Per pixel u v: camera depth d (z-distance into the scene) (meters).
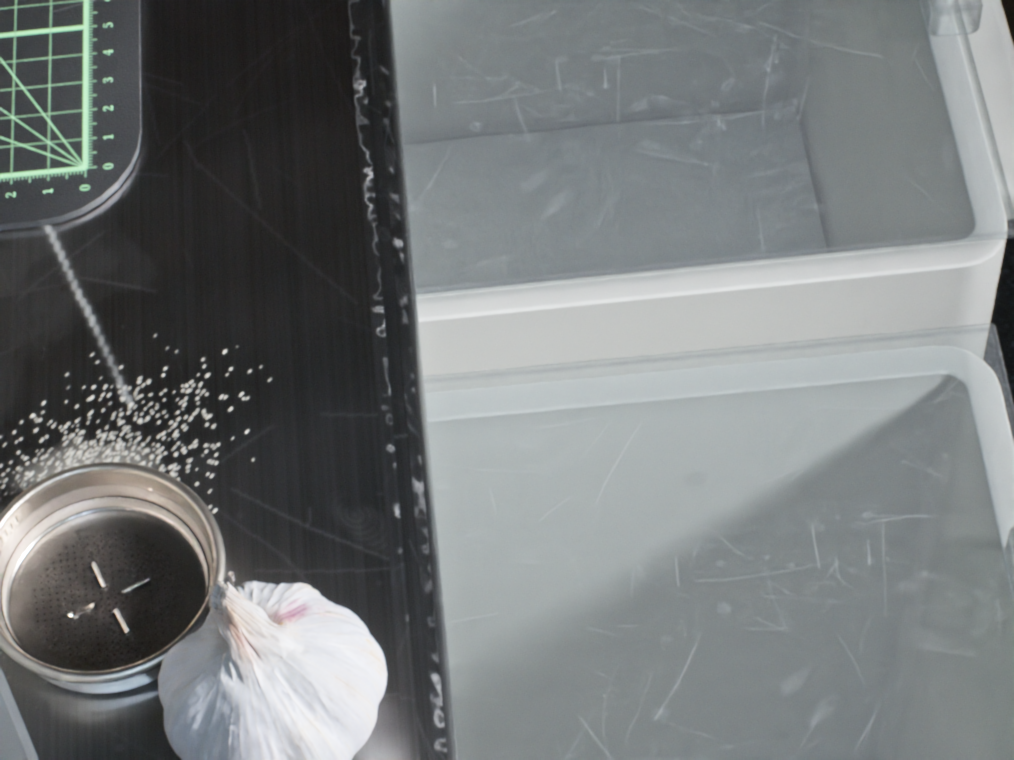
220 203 0.717
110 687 0.632
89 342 0.693
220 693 0.590
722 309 0.985
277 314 0.696
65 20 0.751
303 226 0.712
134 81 0.738
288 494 0.666
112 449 0.674
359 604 0.648
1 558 0.647
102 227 0.714
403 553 0.656
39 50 0.745
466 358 0.993
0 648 0.628
